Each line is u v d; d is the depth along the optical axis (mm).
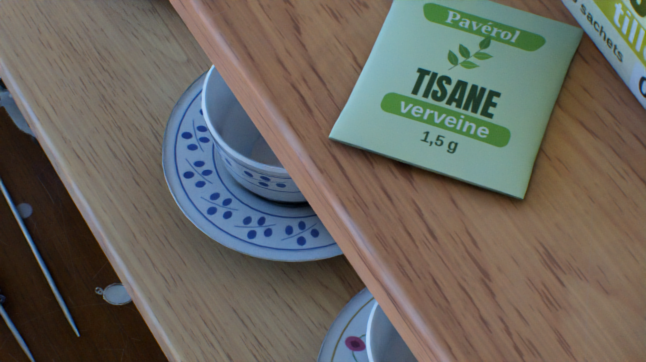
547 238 447
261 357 784
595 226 450
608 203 454
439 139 460
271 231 801
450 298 436
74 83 874
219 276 809
